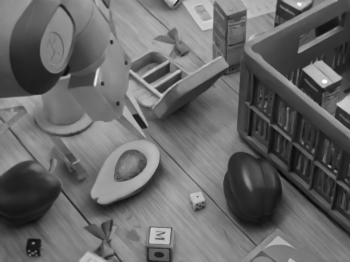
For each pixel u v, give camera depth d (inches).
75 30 39.90
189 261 48.00
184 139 53.58
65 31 39.29
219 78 57.01
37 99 55.23
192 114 54.91
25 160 48.57
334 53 58.91
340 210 49.12
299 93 46.75
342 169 47.15
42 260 47.68
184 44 58.40
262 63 48.10
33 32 37.59
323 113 45.90
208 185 51.39
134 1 61.51
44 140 53.10
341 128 45.27
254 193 47.94
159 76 56.36
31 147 52.72
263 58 50.41
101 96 44.36
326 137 46.92
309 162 49.35
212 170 52.12
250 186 48.00
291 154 49.95
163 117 53.24
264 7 61.60
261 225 49.71
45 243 48.39
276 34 49.82
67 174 51.51
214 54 57.33
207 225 49.57
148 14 60.70
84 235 48.82
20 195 47.20
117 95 45.76
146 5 61.28
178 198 50.70
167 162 52.38
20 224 48.61
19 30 37.41
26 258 47.73
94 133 53.61
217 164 52.42
